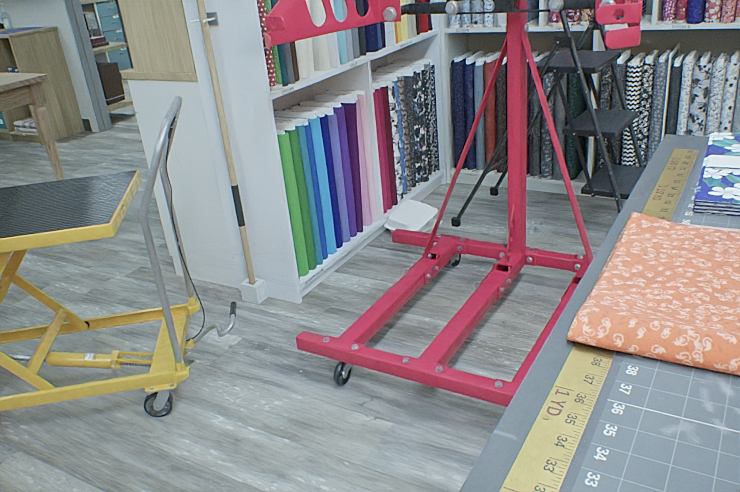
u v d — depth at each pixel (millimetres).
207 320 2495
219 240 2643
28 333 2278
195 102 2406
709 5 2647
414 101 3194
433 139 3410
